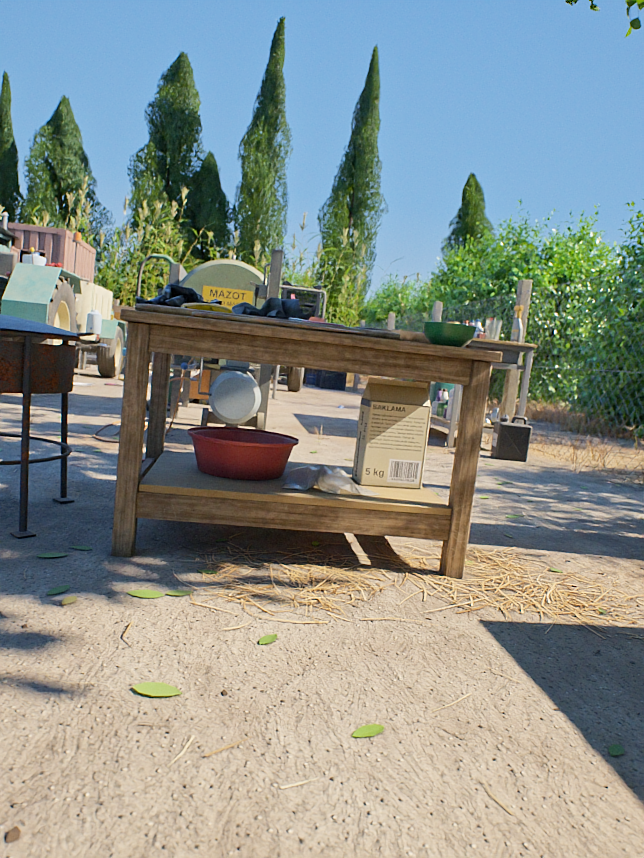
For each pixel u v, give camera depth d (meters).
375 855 0.726
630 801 0.871
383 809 0.805
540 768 0.928
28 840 0.692
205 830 0.738
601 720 1.084
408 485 1.966
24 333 1.683
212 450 1.809
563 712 1.097
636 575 1.982
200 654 1.171
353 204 18.491
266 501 1.683
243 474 1.817
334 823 0.771
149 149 17.358
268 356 1.639
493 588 1.708
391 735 0.974
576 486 3.650
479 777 0.893
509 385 5.556
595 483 3.858
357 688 1.108
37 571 1.483
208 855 0.701
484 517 2.583
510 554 2.075
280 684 1.093
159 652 1.163
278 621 1.353
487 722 1.040
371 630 1.359
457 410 4.840
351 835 0.754
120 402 5.650
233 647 1.212
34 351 1.725
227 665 1.140
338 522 1.715
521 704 1.111
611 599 1.729
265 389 4.512
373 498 1.770
